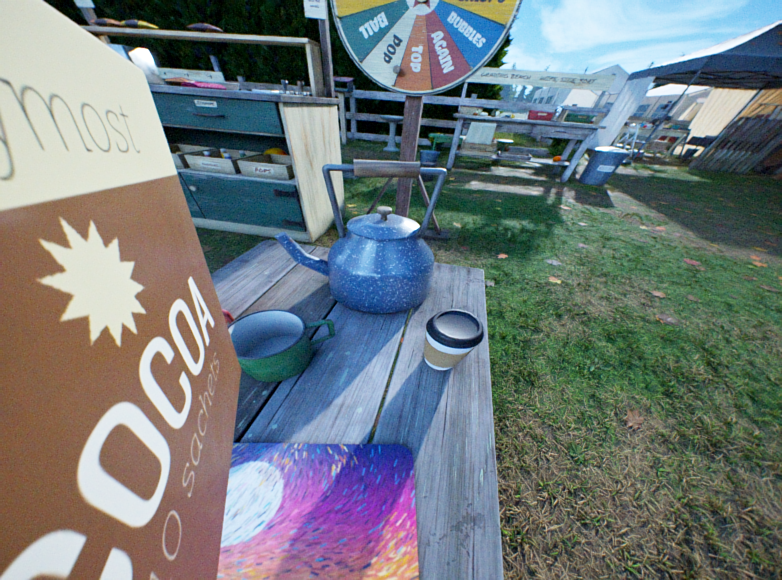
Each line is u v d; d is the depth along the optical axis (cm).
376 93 509.1
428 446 27.6
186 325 6.0
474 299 49.5
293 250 40.3
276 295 46.6
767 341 117.8
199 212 162.7
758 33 469.9
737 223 262.8
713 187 411.0
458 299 49.1
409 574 19.9
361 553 20.6
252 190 143.3
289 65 524.9
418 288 42.3
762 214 295.2
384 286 38.9
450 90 540.9
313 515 22.3
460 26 101.9
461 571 20.3
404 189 161.8
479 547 21.5
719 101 661.3
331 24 511.9
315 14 123.6
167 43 562.6
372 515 22.5
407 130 136.6
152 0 510.9
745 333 120.4
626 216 254.8
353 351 37.4
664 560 56.2
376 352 37.5
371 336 40.0
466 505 23.7
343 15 105.3
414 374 34.9
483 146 392.9
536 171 426.0
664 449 75.6
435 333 29.0
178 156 142.4
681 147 745.4
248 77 587.9
